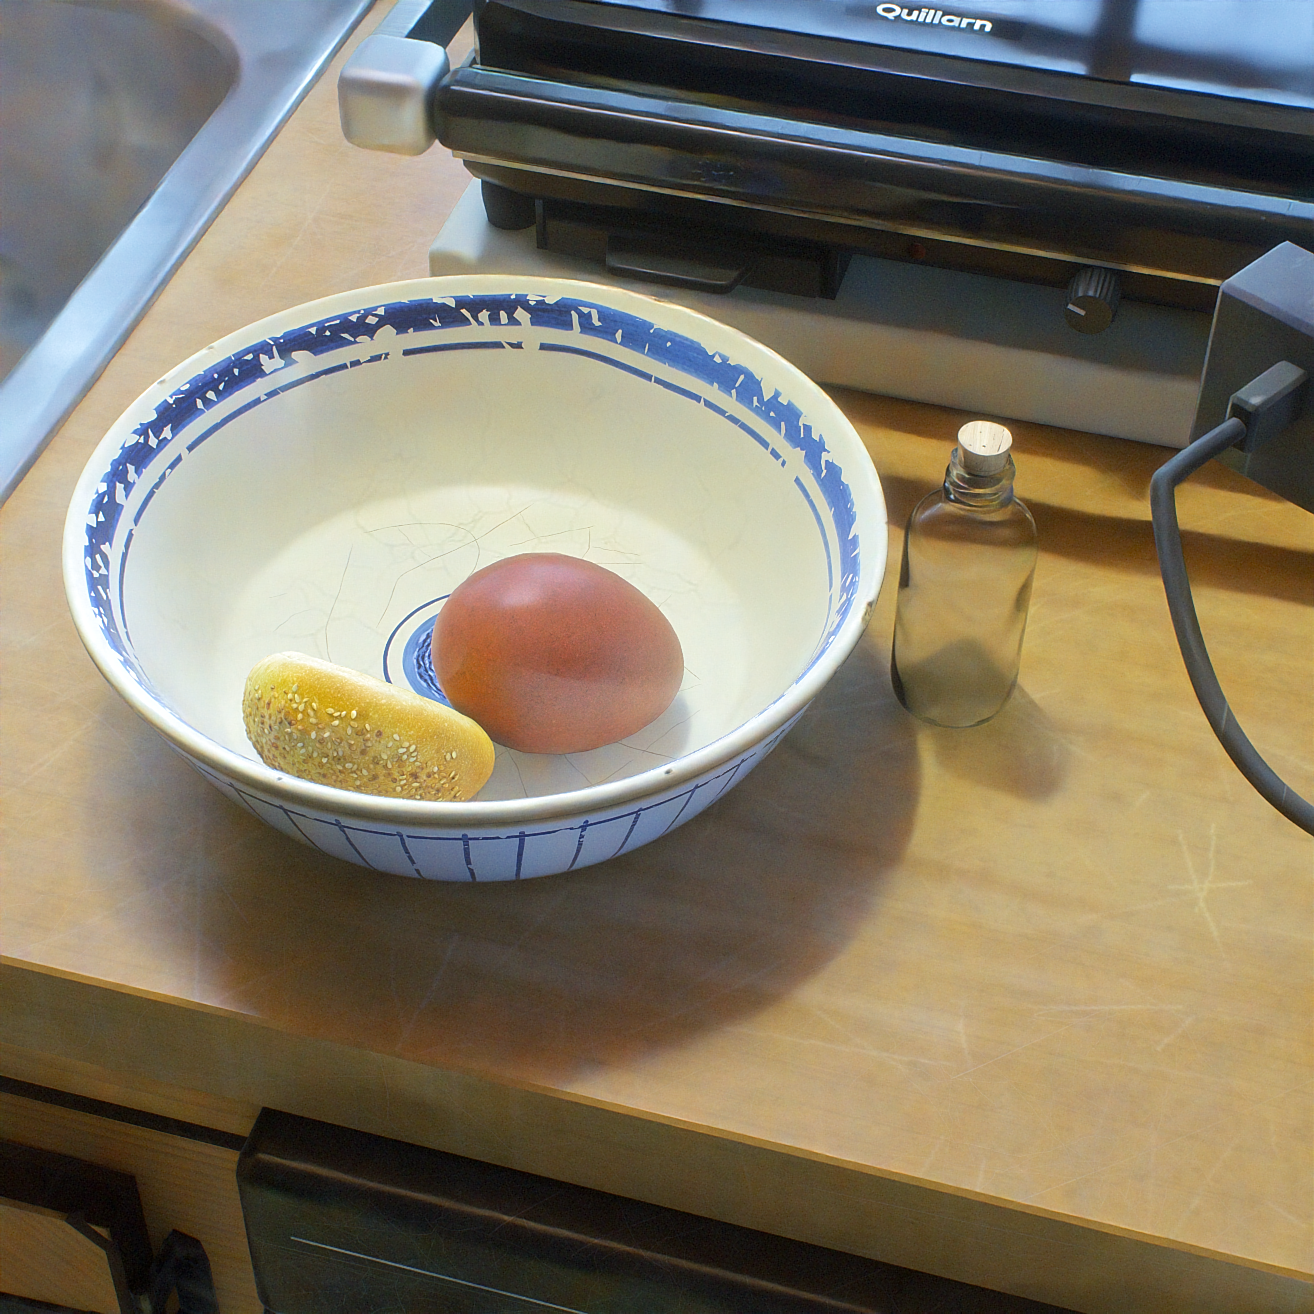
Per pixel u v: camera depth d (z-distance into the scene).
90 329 0.897
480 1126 0.679
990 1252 0.651
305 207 0.961
